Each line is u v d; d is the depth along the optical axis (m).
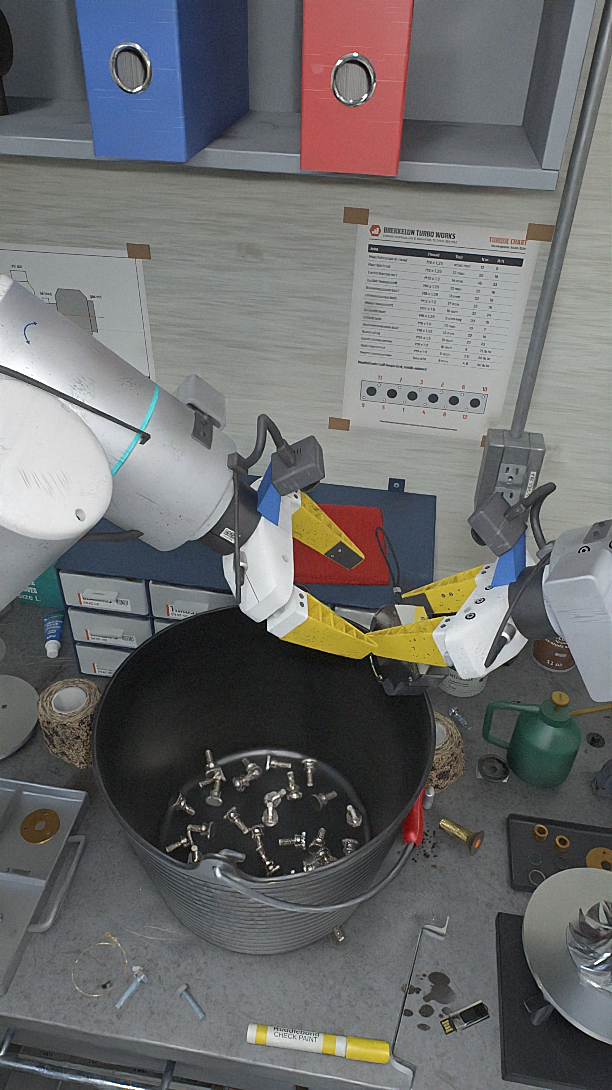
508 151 0.679
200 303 0.986
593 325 0.923
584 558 0.482
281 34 0.785
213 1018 0.718
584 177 0.828
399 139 0.567
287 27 0.780
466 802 0.914
